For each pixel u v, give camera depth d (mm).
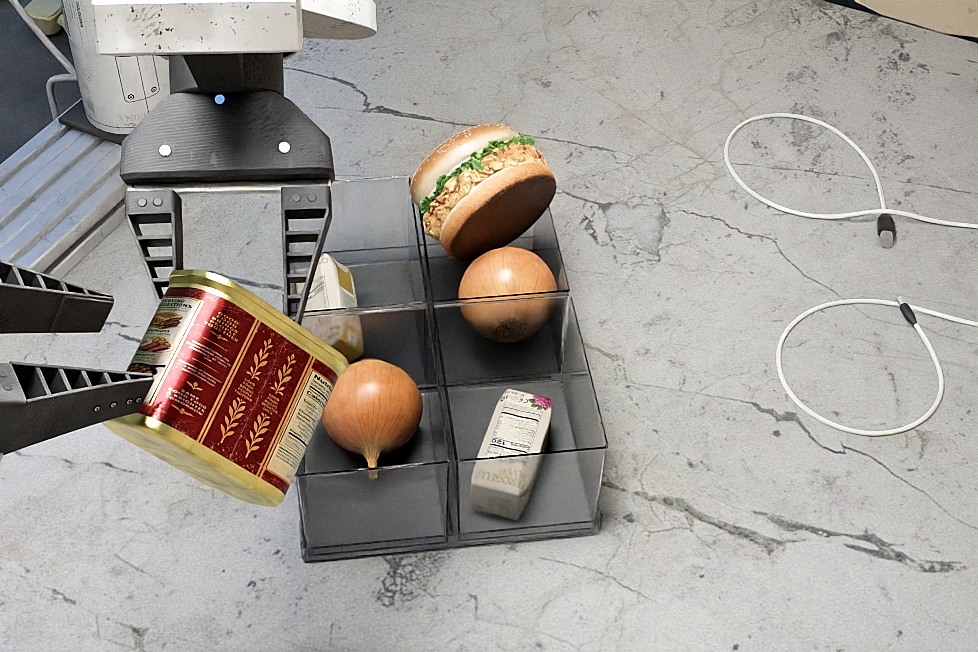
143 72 1328
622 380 1214
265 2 623
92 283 1289
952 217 1371
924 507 1123
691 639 1035
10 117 2840
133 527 1098
